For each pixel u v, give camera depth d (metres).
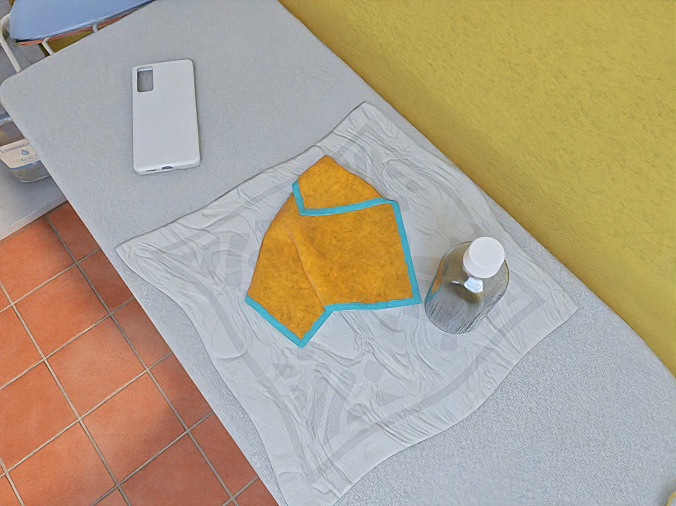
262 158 0.619
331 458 0.482
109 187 0.604
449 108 0.636
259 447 0.486
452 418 0.496
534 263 0.561
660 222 0.481
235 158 0.620
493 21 0.499
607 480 0.474
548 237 0.630
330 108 0.650
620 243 0.539
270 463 0.481
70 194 0.602
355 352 0.520
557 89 0.485
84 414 1.350
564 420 0.495
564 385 0.509
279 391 0.507
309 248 0.543
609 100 0.447
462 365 0.517
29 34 0.707
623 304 0.593
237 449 1.312
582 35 0.431
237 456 1.305
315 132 0.635
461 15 0.527
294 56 0.685
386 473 0.477
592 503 0.466
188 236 0.576
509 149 0.591
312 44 0.694
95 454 1.309
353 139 0.628
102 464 1.299
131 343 1.427
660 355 0.594
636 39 0.396
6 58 1.239
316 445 0.486
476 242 0.422
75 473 1.291
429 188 0.601
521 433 0.491
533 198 0.609
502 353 0.521
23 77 0.672
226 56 0.686
